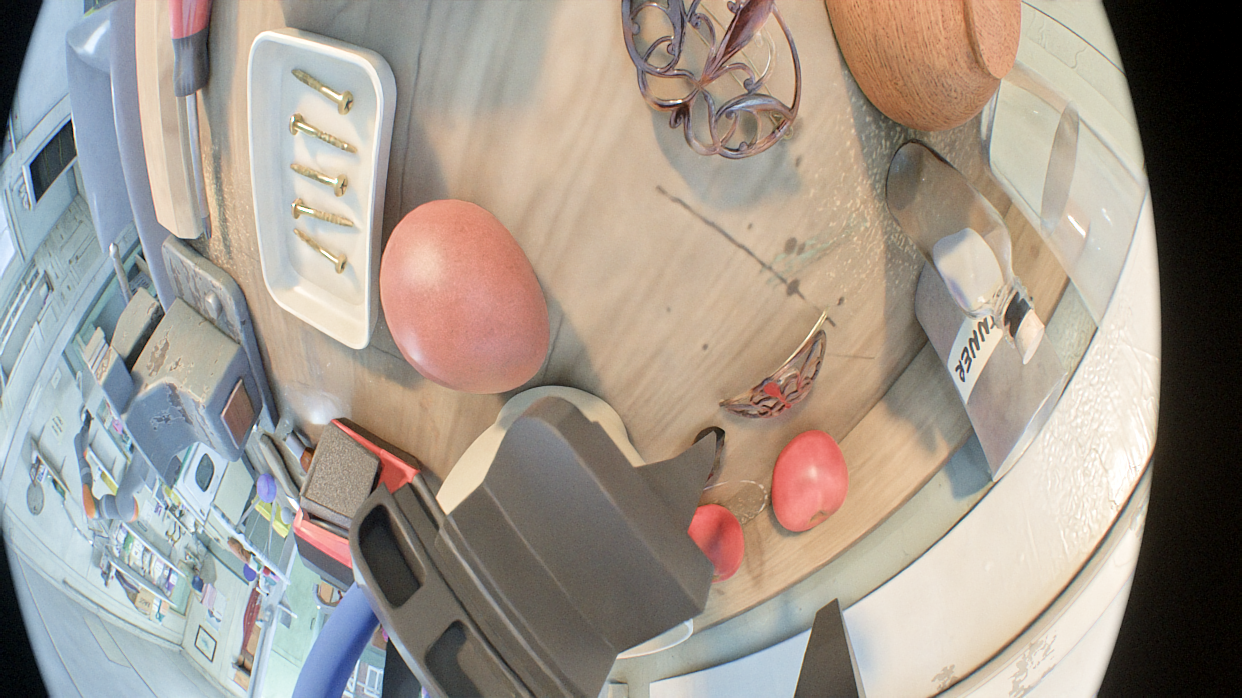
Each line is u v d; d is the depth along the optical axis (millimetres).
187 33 61
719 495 280
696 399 210
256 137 106
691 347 187
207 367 162
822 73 100
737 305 169
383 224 153
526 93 120
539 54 112
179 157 105
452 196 145
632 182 138
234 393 184
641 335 184
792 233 143
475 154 134
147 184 305
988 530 85
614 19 103
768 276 157
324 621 2978
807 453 197
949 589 102
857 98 101
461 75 116
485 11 102
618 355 193
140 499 1196
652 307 173
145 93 67
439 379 124
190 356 154
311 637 2539
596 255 159
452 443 254
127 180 239
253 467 2854
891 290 151
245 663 2041
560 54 112
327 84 109
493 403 223
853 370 189
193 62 74
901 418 180
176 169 107
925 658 99
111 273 791
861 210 129
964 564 96
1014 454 74
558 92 120
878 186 120
